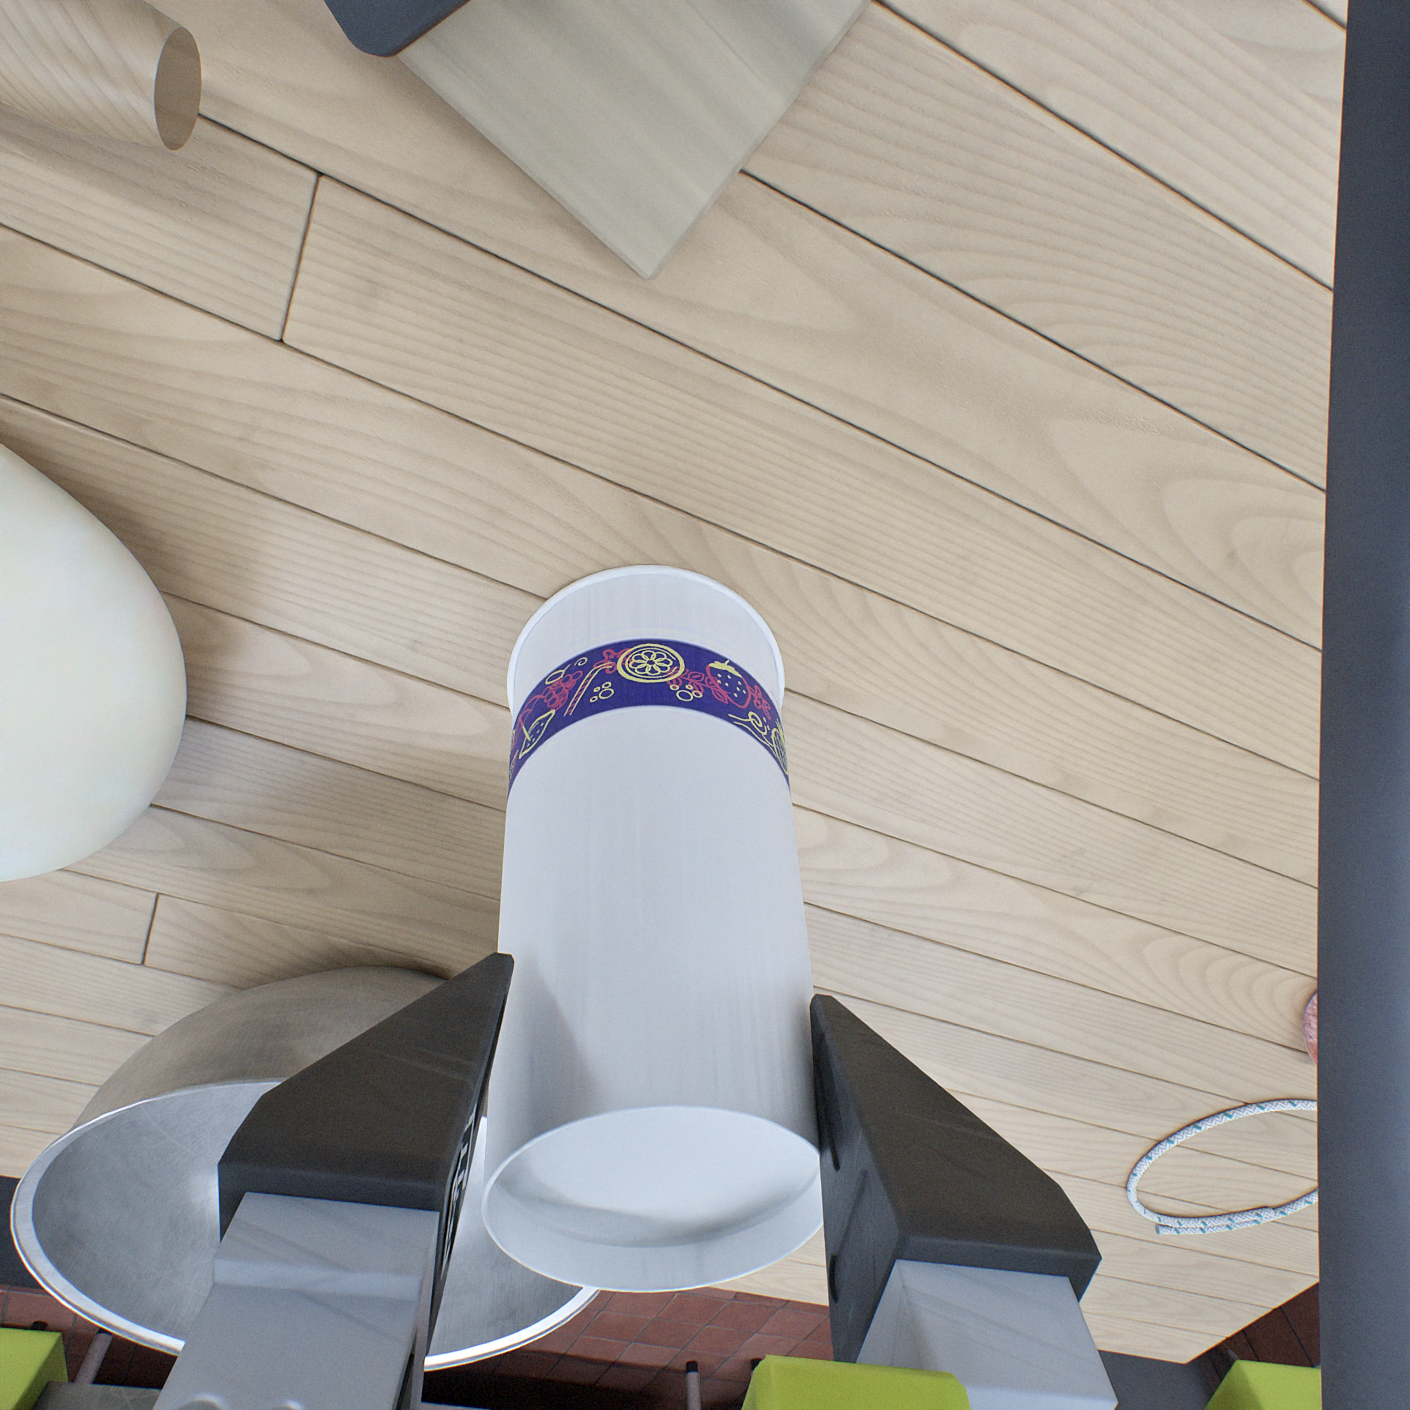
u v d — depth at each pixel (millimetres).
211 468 249
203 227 218
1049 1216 117
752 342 240
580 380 242
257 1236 101
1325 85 216
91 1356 2236
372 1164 107
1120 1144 467
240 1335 95
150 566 263
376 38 184
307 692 290
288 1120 111
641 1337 2549
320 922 346
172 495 252
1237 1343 2746
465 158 213
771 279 232
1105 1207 501
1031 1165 128
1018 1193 121
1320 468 269
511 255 225
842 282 233
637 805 192
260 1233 101
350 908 342
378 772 310
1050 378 250
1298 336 247
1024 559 280
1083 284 237
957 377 248
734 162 207
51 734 227
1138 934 378
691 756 207
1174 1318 585
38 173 210
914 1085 144
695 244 226
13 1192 1965
